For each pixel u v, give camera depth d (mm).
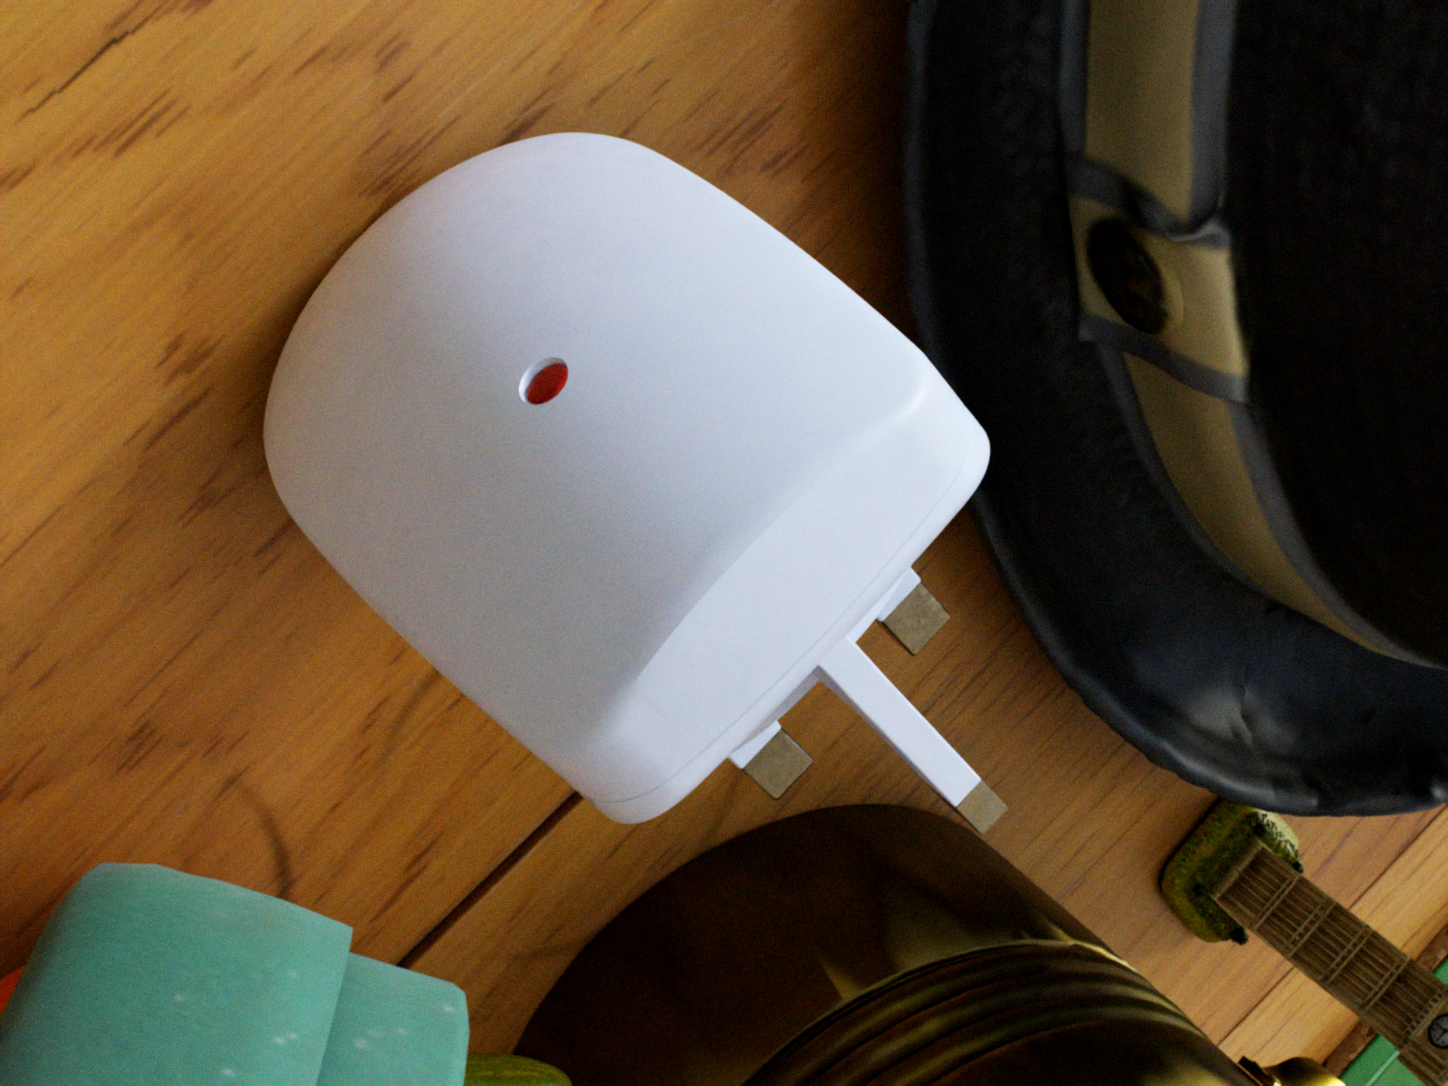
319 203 274
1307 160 289
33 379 265
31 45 248
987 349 328
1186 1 292
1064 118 317
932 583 348
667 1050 322
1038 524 346
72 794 289
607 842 337
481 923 331
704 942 332
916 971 320
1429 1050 358
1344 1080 450
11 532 271
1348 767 394
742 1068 313
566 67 283
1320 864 426
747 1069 313
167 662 289
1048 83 316
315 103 268
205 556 285
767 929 330
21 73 249
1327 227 292
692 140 296
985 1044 306
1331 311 299
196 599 287
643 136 292
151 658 287
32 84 250
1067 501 351
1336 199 288
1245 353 312
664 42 288
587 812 333
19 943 294
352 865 316
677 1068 319
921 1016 311
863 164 311
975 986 317
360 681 304
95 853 294
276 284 275
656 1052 323
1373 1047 451
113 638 284
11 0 245
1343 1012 451
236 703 296
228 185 267
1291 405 316
